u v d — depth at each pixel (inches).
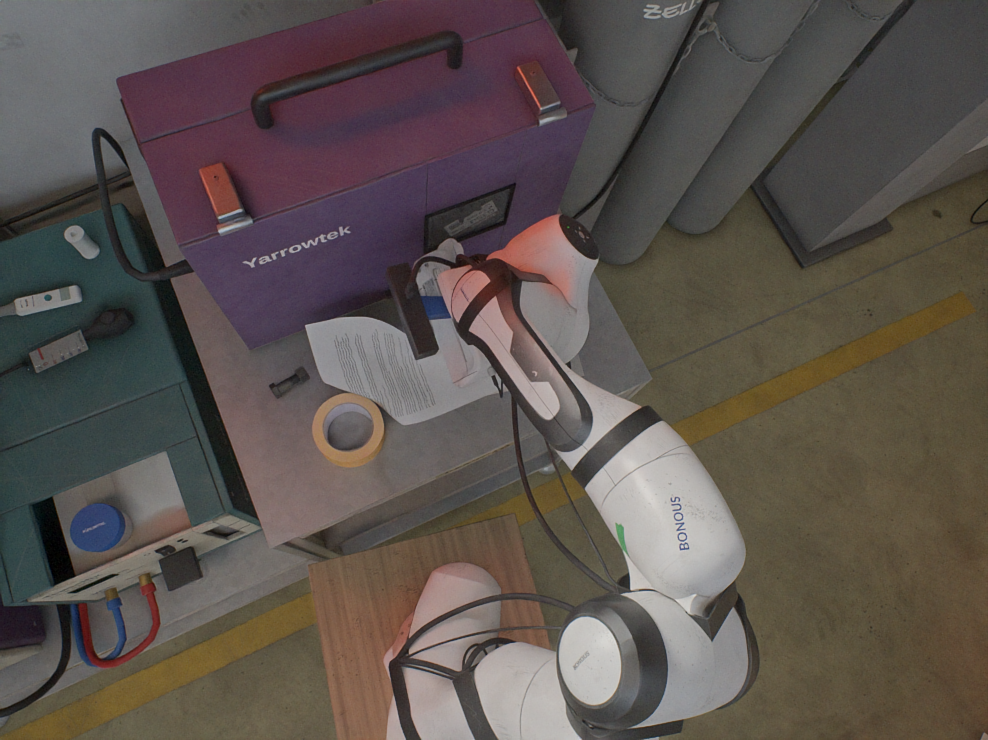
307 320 44.28
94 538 43.90
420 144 34.17
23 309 46.30
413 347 34.21
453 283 34.42
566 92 35.86
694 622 23.64
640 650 21.56
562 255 31.94
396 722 31.77
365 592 46.93
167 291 52.10
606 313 48.90
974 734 75.39
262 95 31.87
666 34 46.05
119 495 47.32
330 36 35.69
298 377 44.83
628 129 55.85
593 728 23.73
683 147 65.34
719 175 79.06
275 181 32.87
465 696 28.95
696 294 88.93
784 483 82.21
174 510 47.31
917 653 77.49
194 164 32.79
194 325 46.11
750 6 50.03
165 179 32.42
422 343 34.06
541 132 35.80
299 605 73.59
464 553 48.25
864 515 81.84
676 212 88.66
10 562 42.23
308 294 41.03
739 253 91.32
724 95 58.48
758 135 71.67
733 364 86.37
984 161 93.15
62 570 49.01
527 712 26.44
